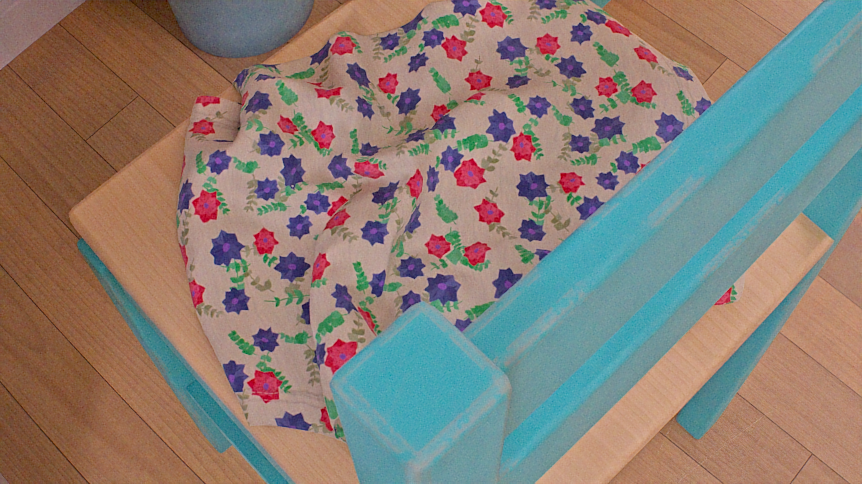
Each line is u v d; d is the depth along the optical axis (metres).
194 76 1.217
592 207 0.638
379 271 0.608
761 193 0.424
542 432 0.380
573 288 0.274
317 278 0.596
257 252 0.629
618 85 0.687
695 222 0.315
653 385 0.597
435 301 0.611
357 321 0.584
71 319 1.076
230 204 0.633
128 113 1.195
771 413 1.022
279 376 0.595
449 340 0.246
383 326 0.611
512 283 0.617
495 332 0.268
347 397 0.241
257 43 1.207
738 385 0.886
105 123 1.189
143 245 0.642
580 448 0.581
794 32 0.313
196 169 0.626
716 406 0.926
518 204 0.649
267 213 0.639
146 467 1.003
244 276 0.622
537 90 0.673
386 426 0.237
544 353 0.283
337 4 1.264
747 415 1.022
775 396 1.030
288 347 0.605
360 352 0.246
